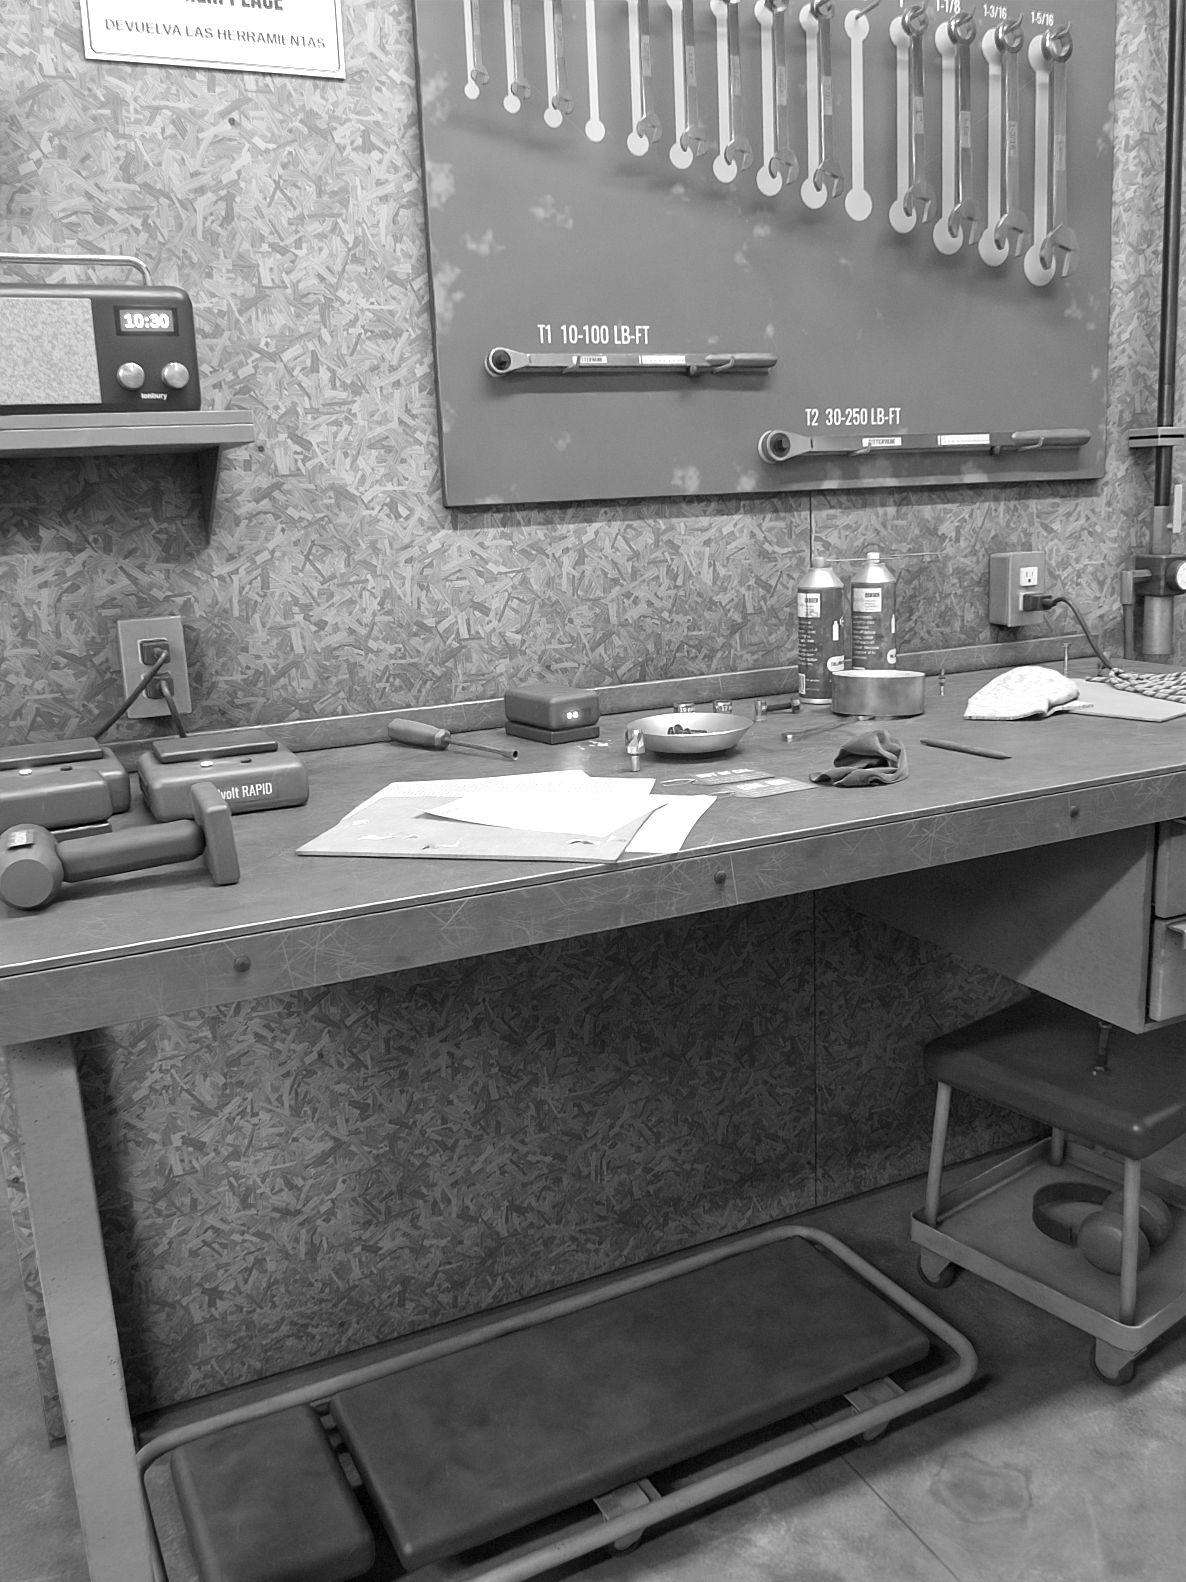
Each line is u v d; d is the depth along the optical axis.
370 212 1.614
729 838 1.172
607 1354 1.688
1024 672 1.766
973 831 1.279
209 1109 1.727
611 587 1.844
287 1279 1.815
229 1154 1.749
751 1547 1.504
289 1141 1.783
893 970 2.186
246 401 1.592
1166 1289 1.802
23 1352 1.916
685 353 1.808
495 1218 1.942
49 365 1.364
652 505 1.848
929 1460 1.627
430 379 1.683
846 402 1.933
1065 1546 1.480
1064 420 2.114
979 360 2.022
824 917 2.105
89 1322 1.029
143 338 1.403
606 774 1.463
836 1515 1.546
